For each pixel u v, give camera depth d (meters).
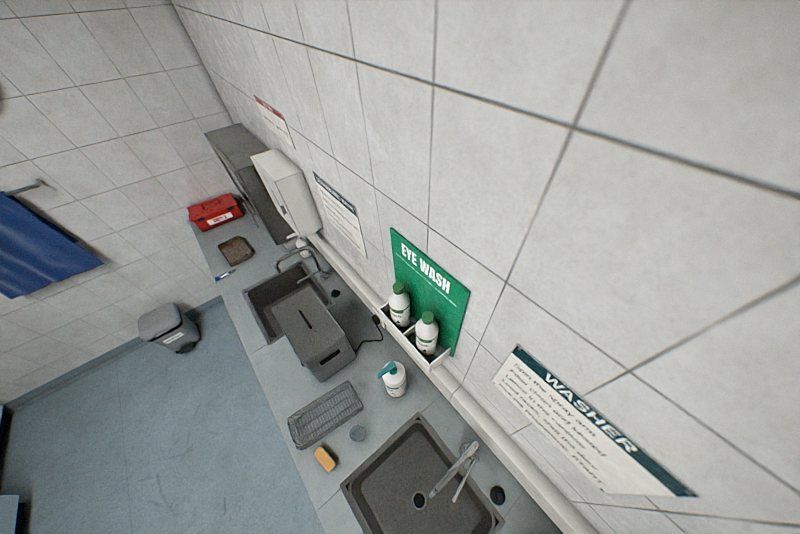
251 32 0.744
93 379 2.117
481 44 0.279
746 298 0.219
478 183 0.381
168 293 2.195
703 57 0.174
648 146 0.218
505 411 0.730
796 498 0.268
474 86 0.309
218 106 1.702
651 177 0.227
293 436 0.985
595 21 0.204
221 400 1.985
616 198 0.255
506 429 0.795
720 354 0.255
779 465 0.265
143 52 1.387
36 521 1.574
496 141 0.324
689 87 0.185
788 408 0.235
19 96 1.235
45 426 1.906
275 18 0.595
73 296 1.805
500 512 0.882
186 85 1.556
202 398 1.999
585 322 0.360
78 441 1.838
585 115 0.240
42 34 1.181
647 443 0.386
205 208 1.874
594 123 0.238
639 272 0.274
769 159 0.175
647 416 0.361
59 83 1.282
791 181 0.172
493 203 0.378
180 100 1.577
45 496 1.649
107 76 1.359
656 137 0.211
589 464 0.531
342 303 1.444
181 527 1.538
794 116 0.160
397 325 0.861
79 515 1.586
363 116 0.523
